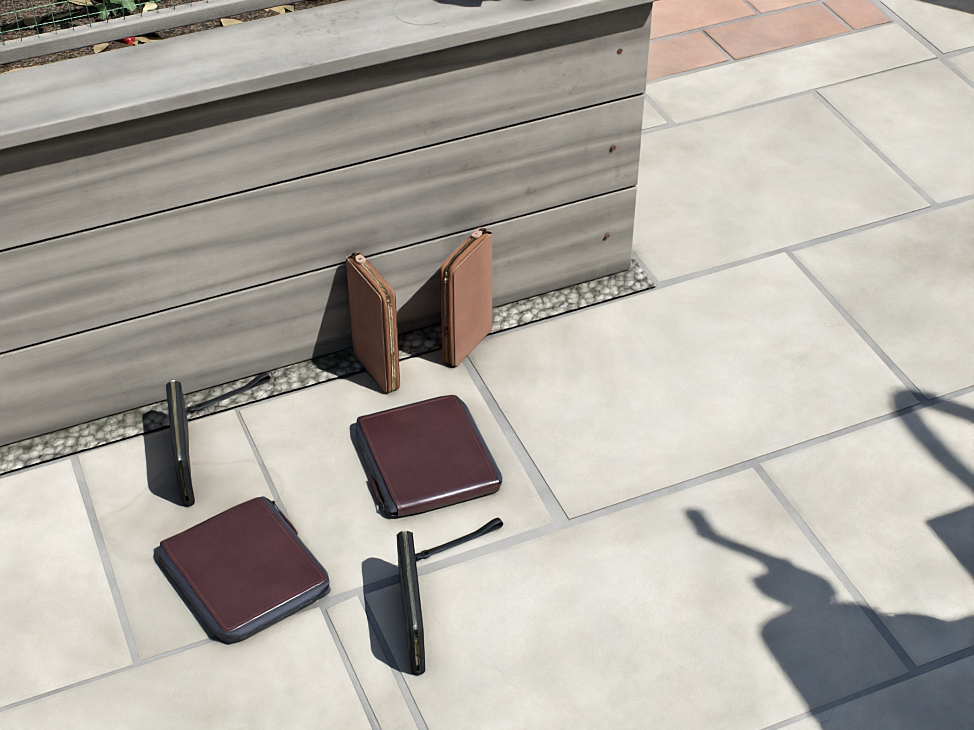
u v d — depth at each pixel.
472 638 1.990
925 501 2.163
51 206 2.014
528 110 2.232
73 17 2.000
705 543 2.108
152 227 2.101
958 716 1.902
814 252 2.573
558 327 2.434
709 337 2.416
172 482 2.193
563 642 1.986
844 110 2.883
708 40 3.066
